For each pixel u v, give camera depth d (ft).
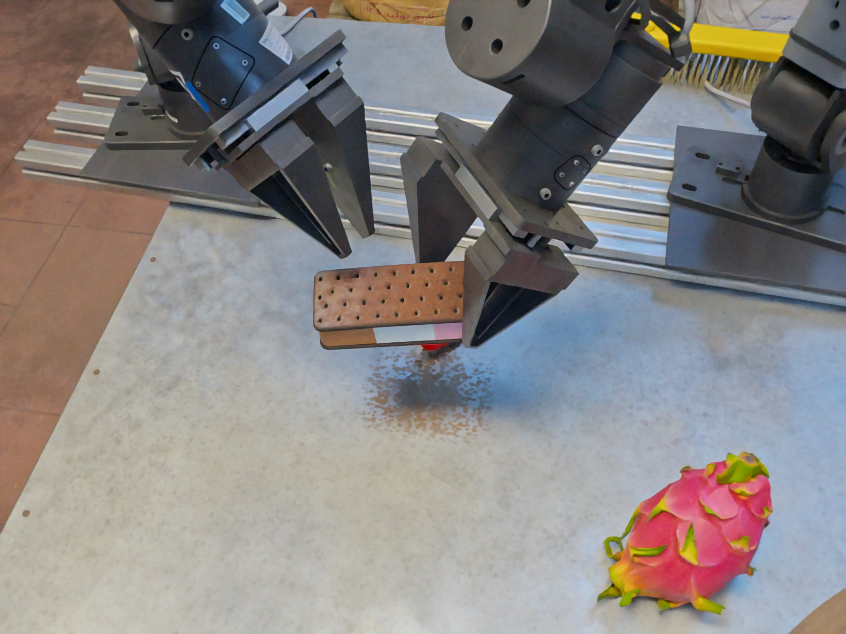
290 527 1.947
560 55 1.184
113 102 2.963
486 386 2.173
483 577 1.855
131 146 2.631
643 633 1.766
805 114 1.979
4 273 6.037
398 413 2.131
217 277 2.449
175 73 1.467
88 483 2.039
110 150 2.647
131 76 2.927
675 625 1.773
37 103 7.301
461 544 1.905
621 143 2.625
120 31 7.965
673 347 2.228
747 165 2.443
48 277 5.996
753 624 1.768
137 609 1.839
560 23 1.150
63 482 2.044
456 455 2.049
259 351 2.272
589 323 2.289
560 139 1.404
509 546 1.897
